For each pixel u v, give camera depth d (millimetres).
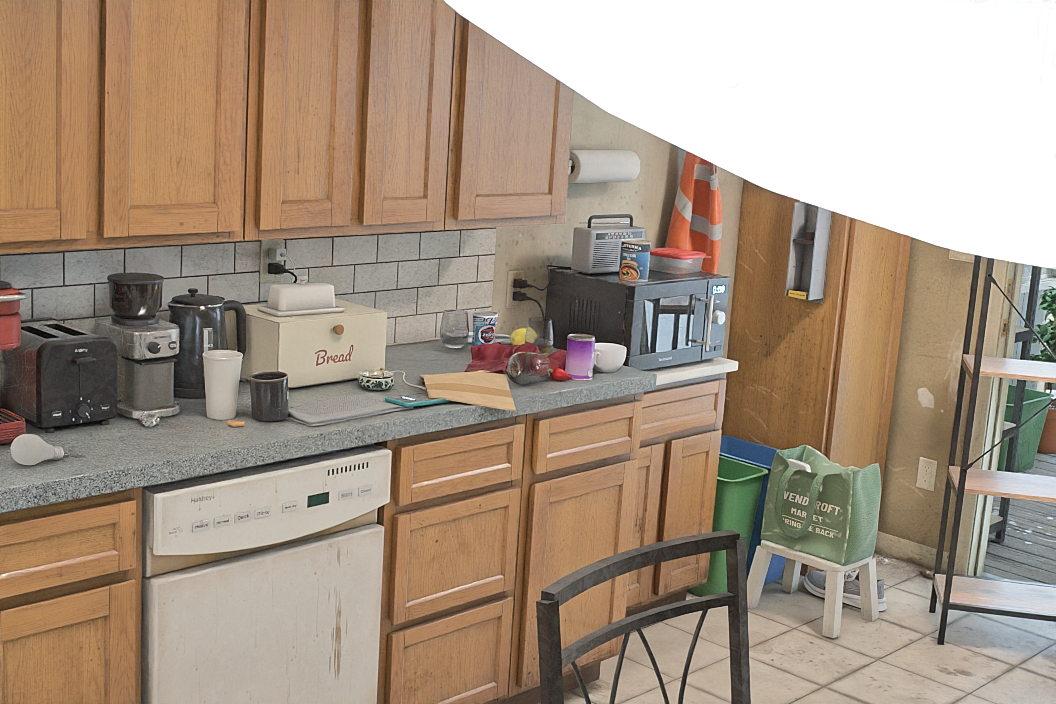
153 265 3380
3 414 2859
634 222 4656
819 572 4894
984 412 4966
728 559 2216
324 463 3039
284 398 3081
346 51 3276
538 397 3500
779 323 5000
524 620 3648
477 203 3669
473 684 3552
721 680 4120
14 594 2580
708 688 4061
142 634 2842
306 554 3061
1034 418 6546
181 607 2849
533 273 4352
